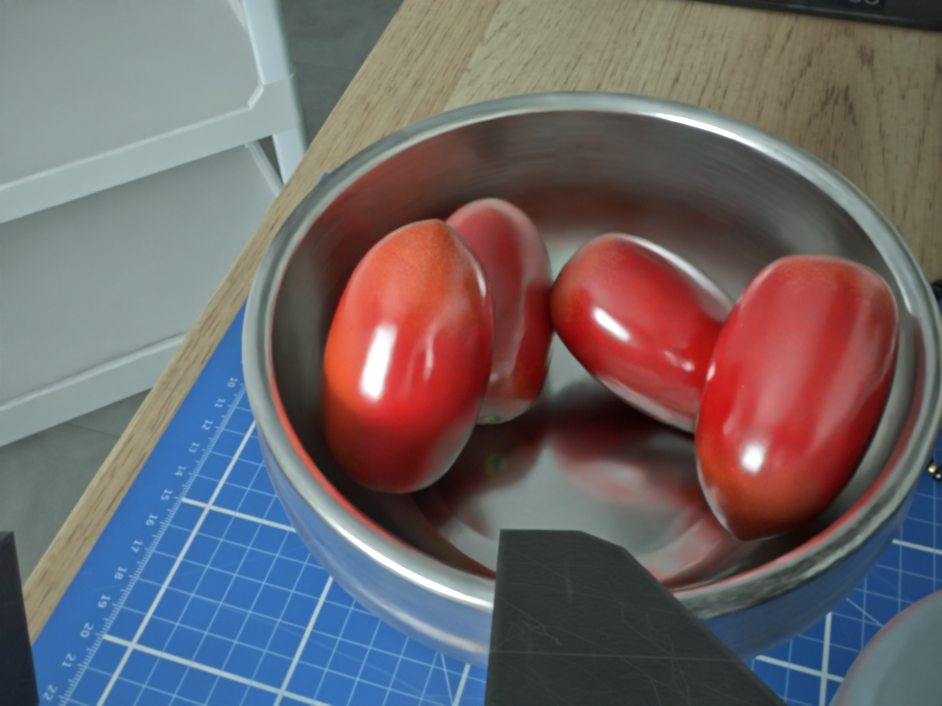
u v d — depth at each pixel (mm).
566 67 484
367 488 252
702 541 265
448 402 236
